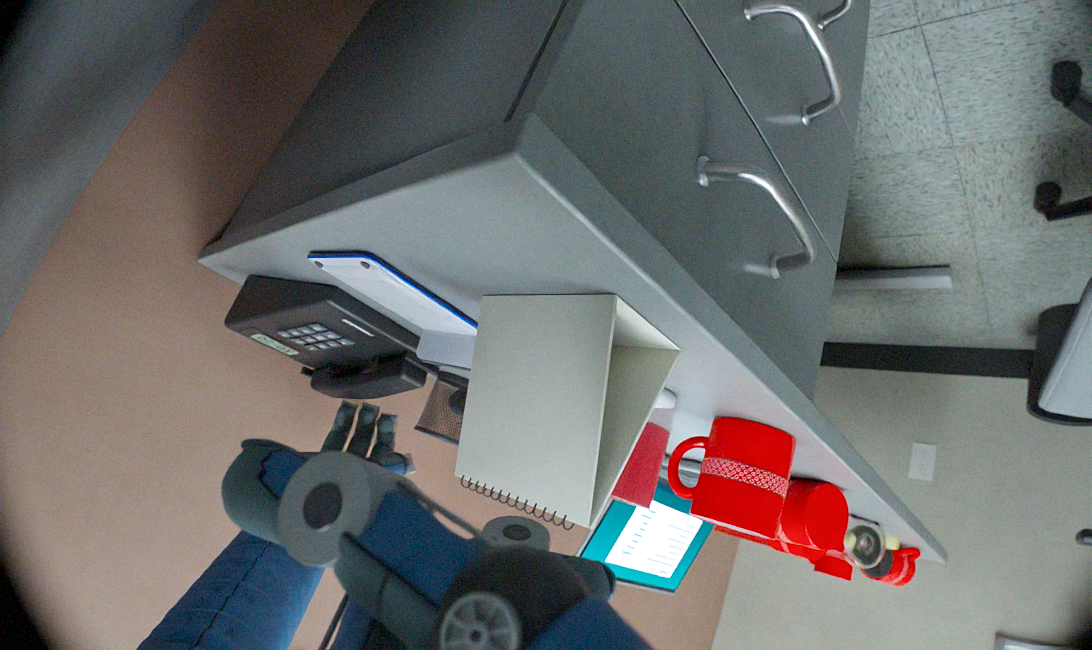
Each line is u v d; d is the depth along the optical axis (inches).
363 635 5.04
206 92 28.41
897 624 56.63
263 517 5.45
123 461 25.58
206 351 28.70
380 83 19.54
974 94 34.17
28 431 22.42
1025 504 53.78
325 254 17.28
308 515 5.16
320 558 4.93
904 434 66.07
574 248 11.05
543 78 10.42
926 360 68.22
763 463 18.38
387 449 30.82
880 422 68.72
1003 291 52.50
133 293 26.10
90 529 24.23
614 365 15.42
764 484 18.17
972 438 60.61
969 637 51.33
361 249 15.98
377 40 24.90
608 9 11.57
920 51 33.03
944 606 54.45
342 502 5.15
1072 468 52.04
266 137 30.89
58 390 23.53
